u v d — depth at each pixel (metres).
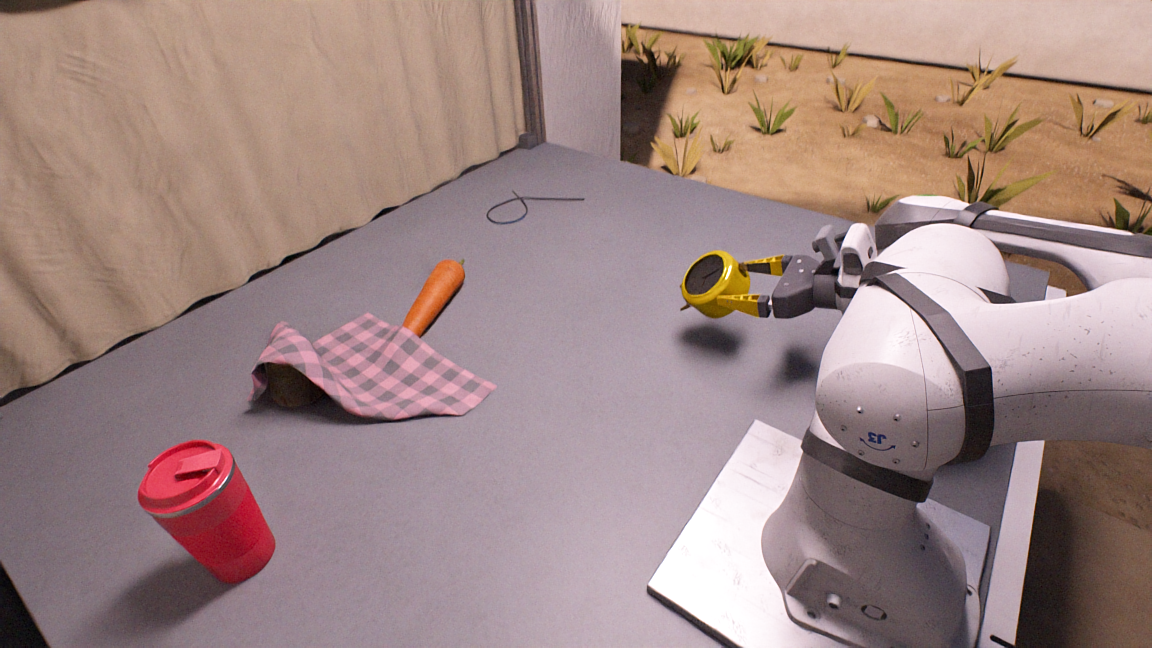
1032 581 1.397
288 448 0.834
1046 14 4.124
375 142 1.323
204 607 0.656
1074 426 0.368
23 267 0.888
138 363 0.992
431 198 1.453
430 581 0.672
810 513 0.573
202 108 1.017
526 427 0.851
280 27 1.073
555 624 0.629
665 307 1.069
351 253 1.256
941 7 4.466
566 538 0.709
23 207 0.871
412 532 0.722
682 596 0.635
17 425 0.887
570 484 0.771
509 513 0.739
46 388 0.950
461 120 1.519
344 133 1.244
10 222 0.860
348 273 1.194
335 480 0.788
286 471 0.802
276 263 1.224
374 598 0.658
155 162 0.987
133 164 0.970
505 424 0.857
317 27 1.129
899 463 0.387
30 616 1.017
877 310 0.413
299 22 1.090
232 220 1.133
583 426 0.849
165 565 0.698
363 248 1.271
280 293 1.144
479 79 1.493
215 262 1.120
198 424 0.877
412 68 1.333
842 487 0.523
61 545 0.724
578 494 0.758
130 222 0.987
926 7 4.523
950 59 4.597
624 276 1.153
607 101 2.042
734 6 5.398
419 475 0.790
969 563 0.653
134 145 0.958
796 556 0.598
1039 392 0.361
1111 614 1.332
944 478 0.760
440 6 1.343
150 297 1.044
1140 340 0.343
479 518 0.735
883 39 4.806
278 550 0.709
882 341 0.386
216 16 0.986
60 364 0.980
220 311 1.103
